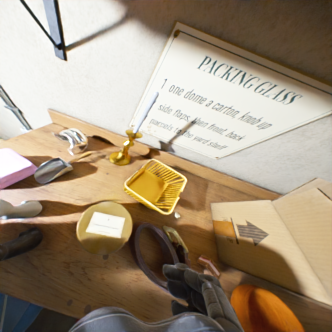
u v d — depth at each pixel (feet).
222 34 0.502
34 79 1.008
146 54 0.637
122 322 0.177
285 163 0.966
